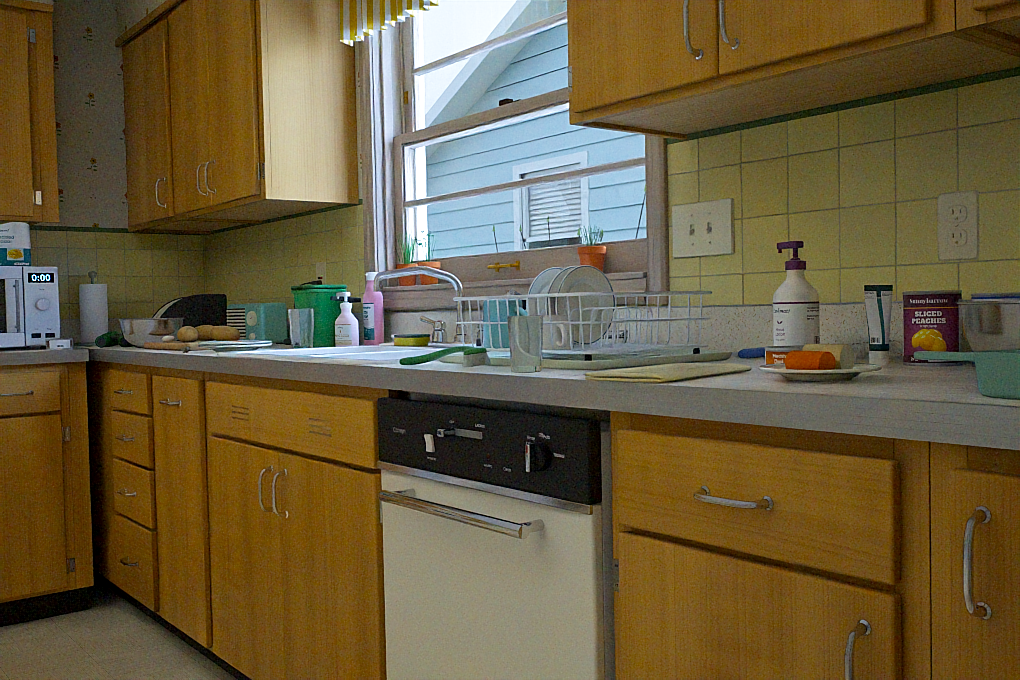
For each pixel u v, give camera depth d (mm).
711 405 1205
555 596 1463
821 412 1083
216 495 2534
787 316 1562
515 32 2654
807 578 1123
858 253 1742
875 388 1153
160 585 2908
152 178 3661
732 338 1946
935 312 1508
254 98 2938
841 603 1089
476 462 1602
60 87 3811
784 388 1181
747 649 1194
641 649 1337
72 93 3838
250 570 2378
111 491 3335
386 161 3056
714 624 1234
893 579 1040
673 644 1290
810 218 1817
